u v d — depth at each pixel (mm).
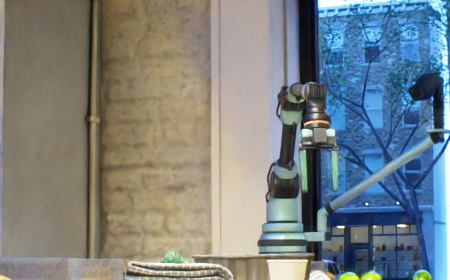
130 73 4028
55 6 3802
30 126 3638
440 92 3293
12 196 3528
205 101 3913
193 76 3945
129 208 3994
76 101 3905
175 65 3963
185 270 1973
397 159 3336
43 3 3735
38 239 3651
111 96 4048
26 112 3620
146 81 4006
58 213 3769
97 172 4015
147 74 4000
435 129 3266
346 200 3406
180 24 3974
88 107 3977
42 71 3715
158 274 1962
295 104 3306
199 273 1969
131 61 4036
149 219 3953
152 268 1967
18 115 3578
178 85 3960
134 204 3979
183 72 3949
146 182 3966
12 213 3524
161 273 1962
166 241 3922
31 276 2019
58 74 3805
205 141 3907
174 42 3974
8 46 3541
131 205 3990
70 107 3867
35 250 3632
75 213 3867
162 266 1967
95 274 2176
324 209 3433
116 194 4014
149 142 3976
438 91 3289
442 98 3292
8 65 3537
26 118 3619
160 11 4008
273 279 2226
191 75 3948
